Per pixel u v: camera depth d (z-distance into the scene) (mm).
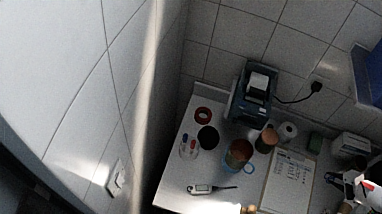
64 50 258
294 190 1073
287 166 1122
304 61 912
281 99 1123
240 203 1013
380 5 611
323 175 1137
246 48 939
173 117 1370
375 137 1145
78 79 316
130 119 625
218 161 1084
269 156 1136
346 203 1027
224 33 904
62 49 253
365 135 1157
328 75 930
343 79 921
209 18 862
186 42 984
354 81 717
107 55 382
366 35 724
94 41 323
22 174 279
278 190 1061
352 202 747
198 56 1034
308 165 1143
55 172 316
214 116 1184
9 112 191
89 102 373
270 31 844
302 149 1183
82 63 312
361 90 702
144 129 806
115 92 471
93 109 396
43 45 214
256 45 914
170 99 1108
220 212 982
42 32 204
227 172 1067
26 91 211
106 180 562
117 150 590
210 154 1092
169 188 993
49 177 291
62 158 330
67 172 355
